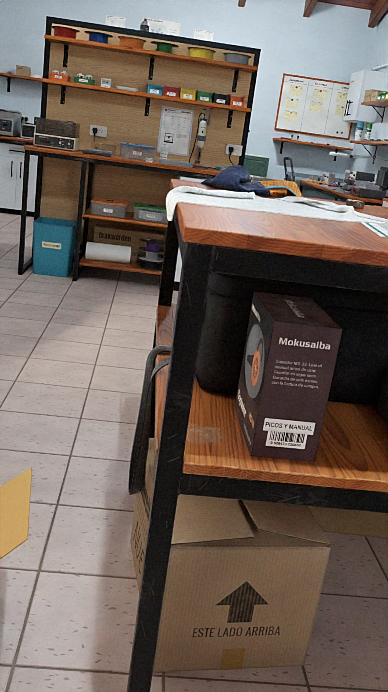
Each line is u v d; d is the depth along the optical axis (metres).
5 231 6.095
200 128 4.582
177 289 4.694
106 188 4.907
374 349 1.356
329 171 7.715
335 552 1.840
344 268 0.969
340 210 1.501
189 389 1.014
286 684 1.362
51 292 4.176
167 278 1.973
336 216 1.402
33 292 4.117
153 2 7.081
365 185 5.219
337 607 1.615
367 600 1.656
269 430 1.089
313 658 1.440
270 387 1.066
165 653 1.331
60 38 4.391
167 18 7.135
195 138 4.832
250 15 7.169
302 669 1.408
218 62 4.486
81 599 1.520
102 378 2.870
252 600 1.331
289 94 7.423
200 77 4.708
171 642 1.325
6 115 6.857
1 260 4.880
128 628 1.452
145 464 1.536
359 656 1.465
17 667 1.311
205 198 1.399
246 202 1.443
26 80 7.249
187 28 7.175
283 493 1.078
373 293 1.324
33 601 1.493
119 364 3.070
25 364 2.913
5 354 2.994
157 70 4.679
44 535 1.734
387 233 1.215
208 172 4.372
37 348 3.130
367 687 1.382
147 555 1.101
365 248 0.965
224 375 1.329
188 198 1.340
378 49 7.141
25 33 7.107
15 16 7.053
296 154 7.638
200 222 0.999
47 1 7.025
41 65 7.211
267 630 1.362
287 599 1.347
